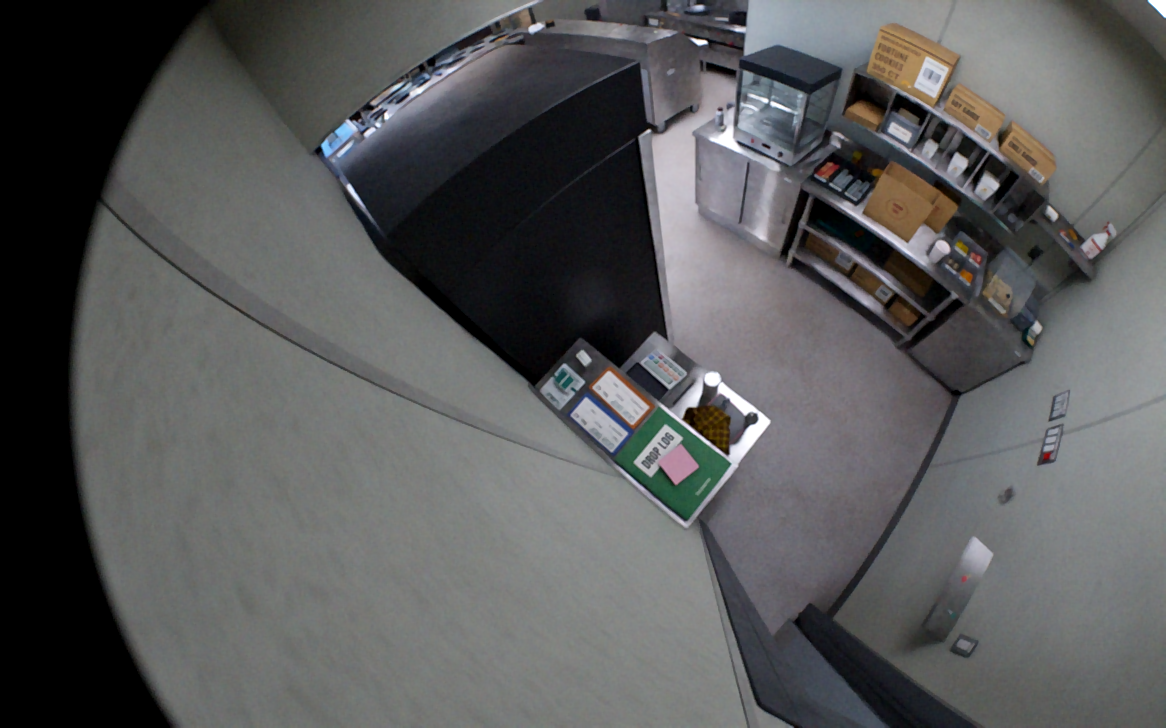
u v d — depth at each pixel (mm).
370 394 139
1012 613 741
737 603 405
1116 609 348
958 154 1340
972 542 1069
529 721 60
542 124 586
